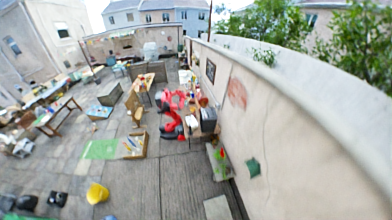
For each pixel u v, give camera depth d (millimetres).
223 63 1521
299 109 515
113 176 1569
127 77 5297
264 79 792
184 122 1960
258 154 949
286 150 619
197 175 1817
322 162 357
